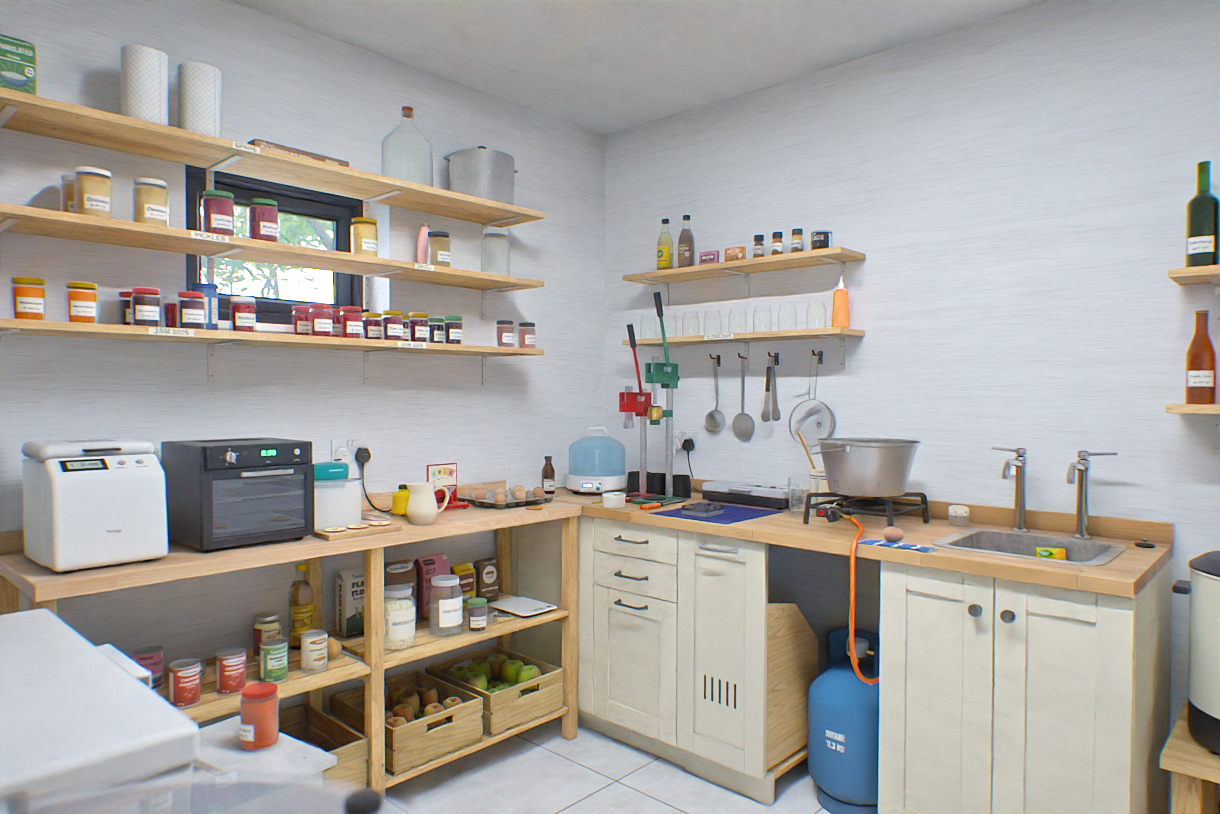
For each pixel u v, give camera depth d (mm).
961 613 2060
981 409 2599
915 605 2142
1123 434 2328
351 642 2582
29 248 2090
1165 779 2196
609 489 3267
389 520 2606
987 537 2430
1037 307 2481
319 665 2305
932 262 2702
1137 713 1841
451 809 2485
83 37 2173
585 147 3639
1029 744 1952
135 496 1921
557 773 2723
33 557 1917
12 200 2062
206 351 2425
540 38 2716
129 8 2255
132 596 2284
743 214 3218
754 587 2482
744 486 2982
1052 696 1916
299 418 2648
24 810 506
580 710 3122
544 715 2898
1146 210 2282
